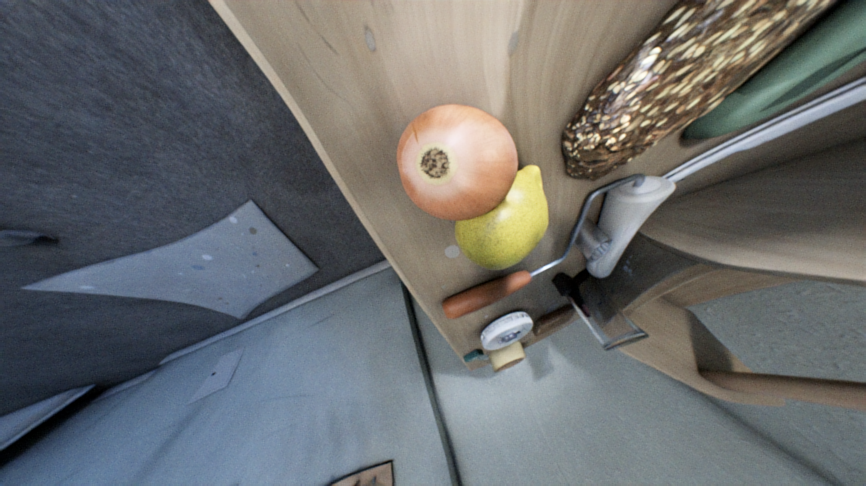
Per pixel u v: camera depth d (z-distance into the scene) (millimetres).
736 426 635
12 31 583
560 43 135
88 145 686
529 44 131
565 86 154
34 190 756
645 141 160
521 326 410
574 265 375
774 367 522
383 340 1048
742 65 147
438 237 247
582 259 369
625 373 712
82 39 580
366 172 177
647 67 141
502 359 556
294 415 908
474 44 123
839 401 343
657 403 663
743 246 248
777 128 232
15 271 924
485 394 844
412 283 291
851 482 575
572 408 698
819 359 480
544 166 209
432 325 1131
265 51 108
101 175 731
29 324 1099
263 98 633
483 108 156
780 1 135
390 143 164
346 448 761
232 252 1000
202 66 590
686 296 475
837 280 225
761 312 482
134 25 564
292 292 1352
